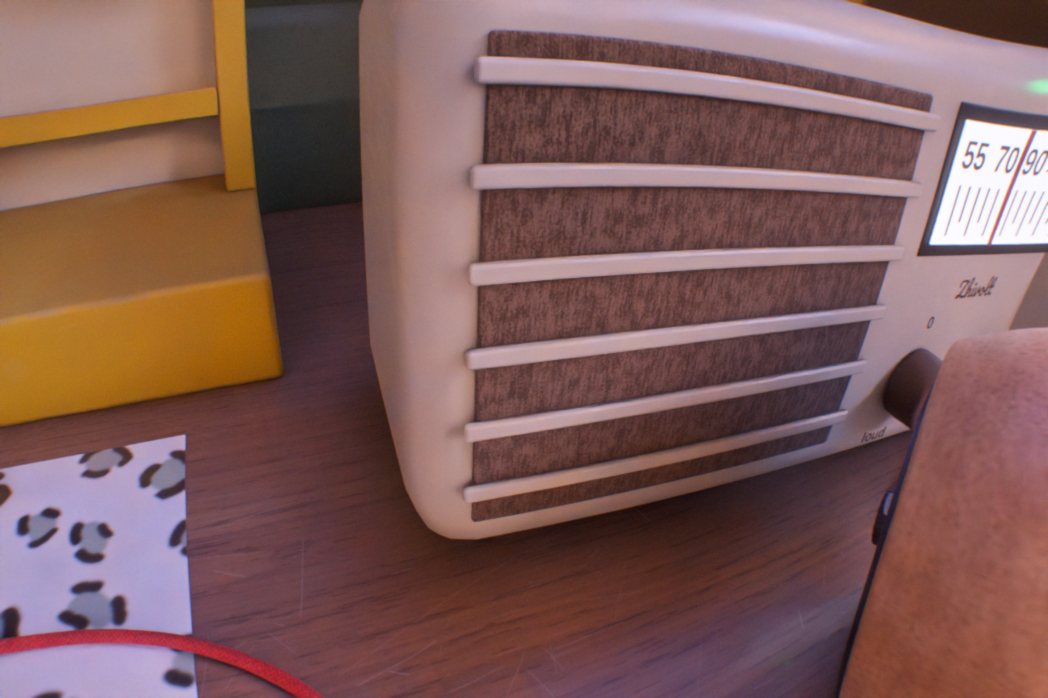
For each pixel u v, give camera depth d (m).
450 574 0.178
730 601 0.171
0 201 0.311
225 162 0.322
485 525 0.167
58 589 0.154
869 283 0.164
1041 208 0.175
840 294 0.162
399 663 0.150
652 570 0.182
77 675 0.132
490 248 0.123
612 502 0.180
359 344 0.290
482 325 0.132
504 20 0.101
